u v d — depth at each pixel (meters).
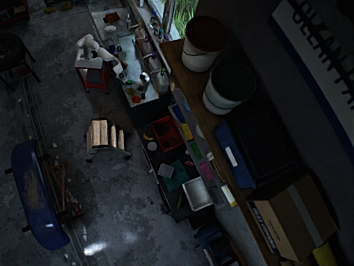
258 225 1.253
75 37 4.003
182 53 1.471
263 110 1.309
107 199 3.291
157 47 2.769
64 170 3.281
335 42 0.799
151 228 3.297
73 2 4.243
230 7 1.301
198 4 1.602
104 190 3.321
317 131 1.070
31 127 3.357
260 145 1.150
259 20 1.137
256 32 1.194
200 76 1.499
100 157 3.455
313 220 1.072
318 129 1.060
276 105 1.276
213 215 3.398
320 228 1.067
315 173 1.180
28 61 3.454
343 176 1.010
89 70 3.518
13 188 3.036
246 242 2.531
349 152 0.921
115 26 3.207
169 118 2.834
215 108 1.358
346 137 0.911
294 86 1.101
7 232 2.834
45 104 3.515
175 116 2.414
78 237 3.044
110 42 3.097
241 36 1.321
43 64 3.712
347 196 1.022
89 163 3.393
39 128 3.383
